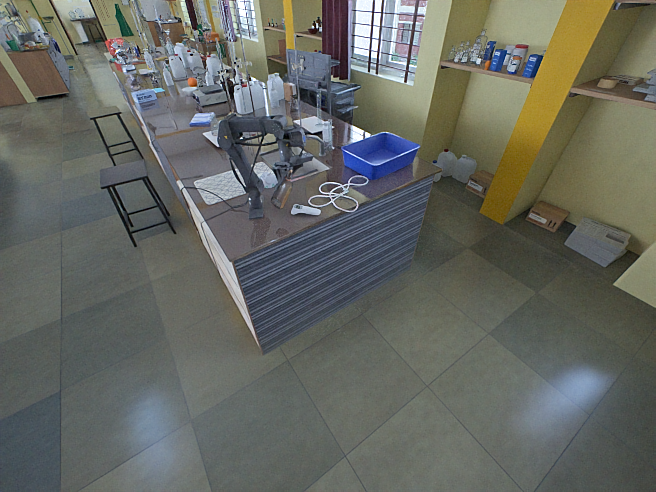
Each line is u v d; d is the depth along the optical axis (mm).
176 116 2594
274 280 1518
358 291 2110
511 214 2781
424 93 2953
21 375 1798
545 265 2397
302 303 1785
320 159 1923
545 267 2381
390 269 2204
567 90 2017
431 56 2741
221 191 1642
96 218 2996
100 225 2907
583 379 1718
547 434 1516
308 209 1448
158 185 3464
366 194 1598
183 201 2563
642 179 2274
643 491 1343
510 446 1480
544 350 1855
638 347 1858
